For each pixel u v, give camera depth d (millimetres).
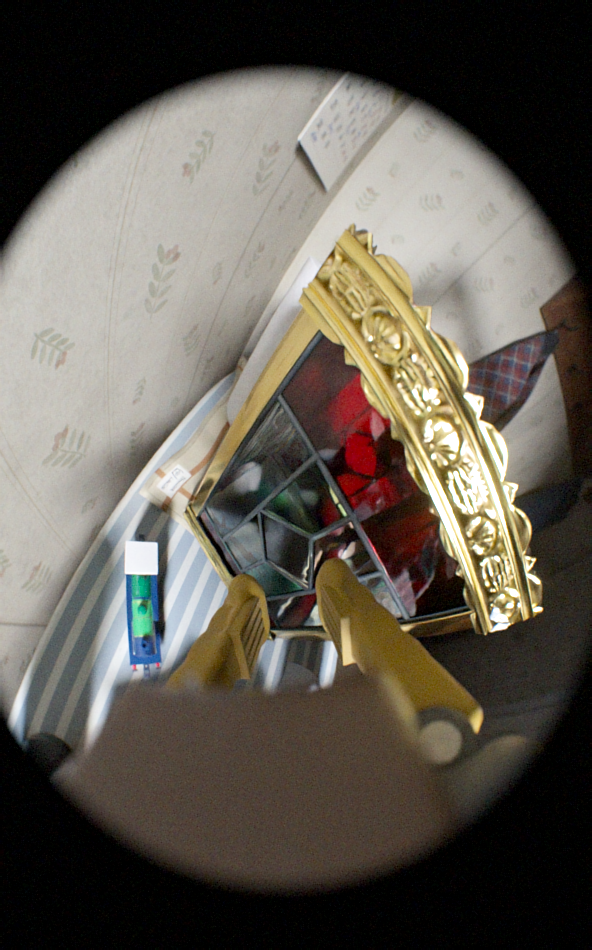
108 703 134
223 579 248
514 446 666
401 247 473
